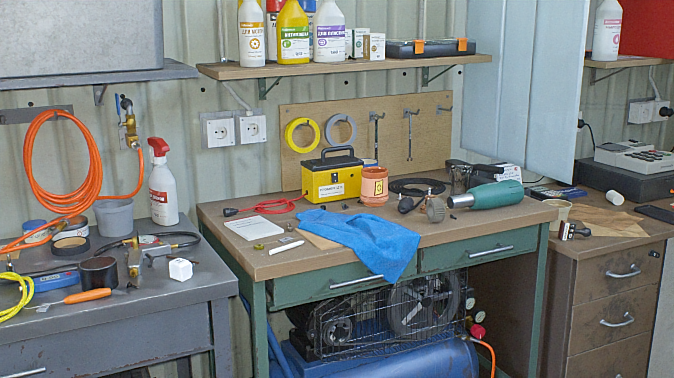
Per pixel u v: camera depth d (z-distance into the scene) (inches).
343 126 83.71
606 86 103.62
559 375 82.17
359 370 79.41
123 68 59.32
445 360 83.72
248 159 79.92
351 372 78.97
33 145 68.78
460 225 70.13
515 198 75.22
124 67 59.33
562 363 81.50
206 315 59.78
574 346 81.43
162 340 58.49
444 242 68.98
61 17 55.82
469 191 74.10
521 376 88.99
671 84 110.30
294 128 79.02
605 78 103.07
